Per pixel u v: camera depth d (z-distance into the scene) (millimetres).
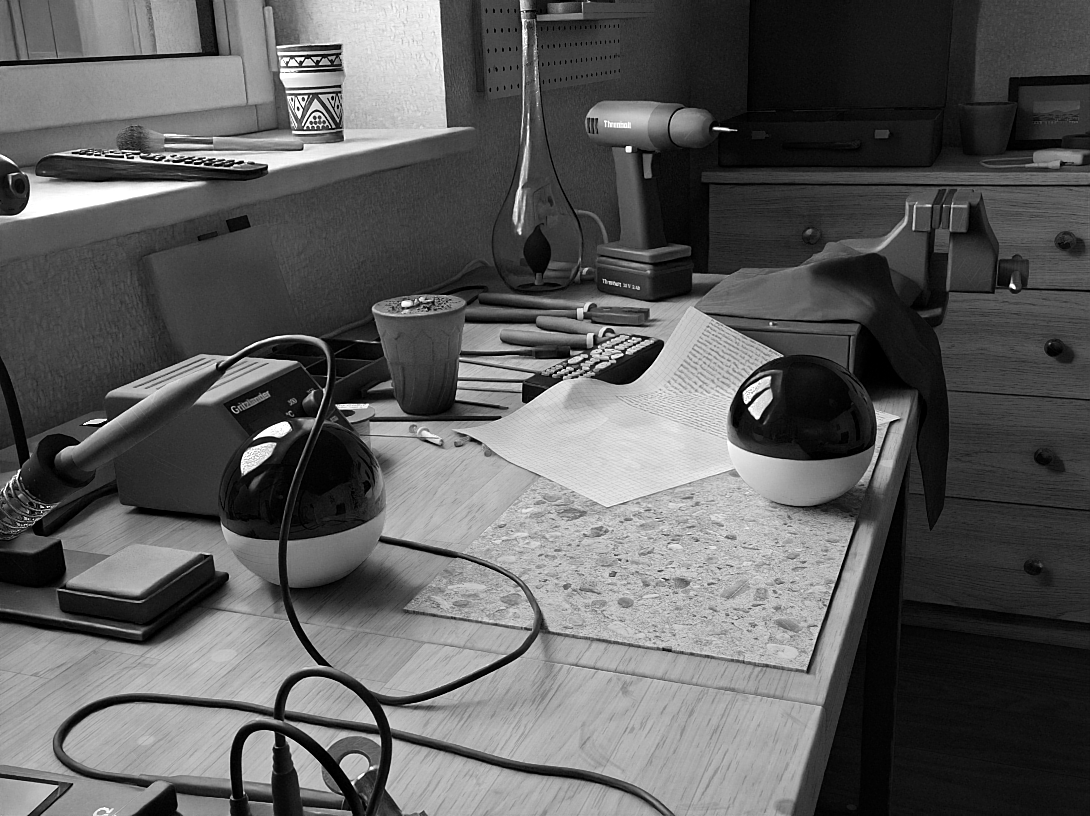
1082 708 2151
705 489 830
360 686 382
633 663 611
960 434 2277
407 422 1004
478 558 728
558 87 1880
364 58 1586
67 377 967
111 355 1013
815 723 553
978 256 1236
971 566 2346
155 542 782
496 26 1642
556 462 891
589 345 1203
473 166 1659
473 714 570
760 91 2583
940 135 2366
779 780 513
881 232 2218
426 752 542
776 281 1098
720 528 765
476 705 578
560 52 1876
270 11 1570
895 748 2051
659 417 984
